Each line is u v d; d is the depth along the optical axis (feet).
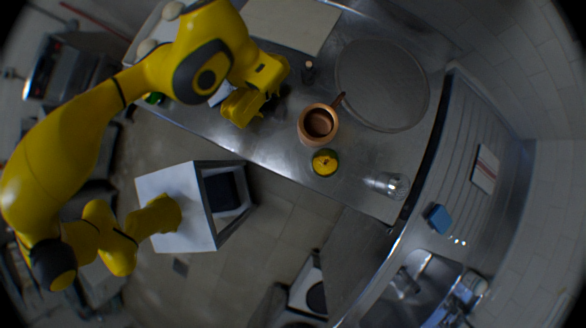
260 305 4.171
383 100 1.567
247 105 1.277
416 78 1.560
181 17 0.571
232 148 1.691
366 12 1.498
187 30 0.592
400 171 1.615
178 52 0.620
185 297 4.961
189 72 0.654
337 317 1.780
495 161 1.484
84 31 2.079
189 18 0.562
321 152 1.443
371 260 1.984
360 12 1.539
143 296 5.144
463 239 1.591
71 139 0.336
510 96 1.113
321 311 3.512
